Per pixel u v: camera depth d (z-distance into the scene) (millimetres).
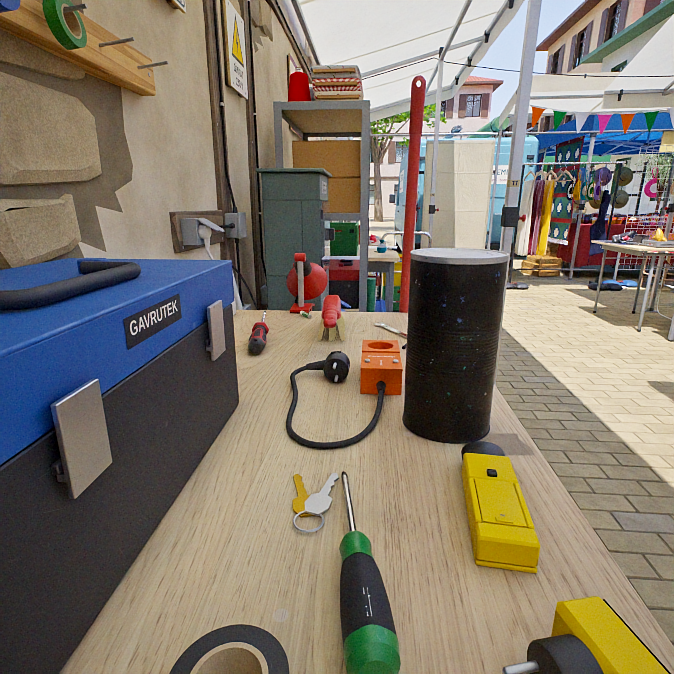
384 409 563
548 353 3249
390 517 370
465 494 394
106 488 284
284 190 1513
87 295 323
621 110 5444
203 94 1297
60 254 718
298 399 592
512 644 265
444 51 3680
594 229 5579
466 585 305
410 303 481
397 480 419
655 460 1905
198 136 1266
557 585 306
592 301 4961
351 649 234
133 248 941
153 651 261
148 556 330
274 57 2201
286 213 1535
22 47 643
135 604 291
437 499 392
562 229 6707
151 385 339
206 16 1285
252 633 251
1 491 203
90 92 814
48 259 692
